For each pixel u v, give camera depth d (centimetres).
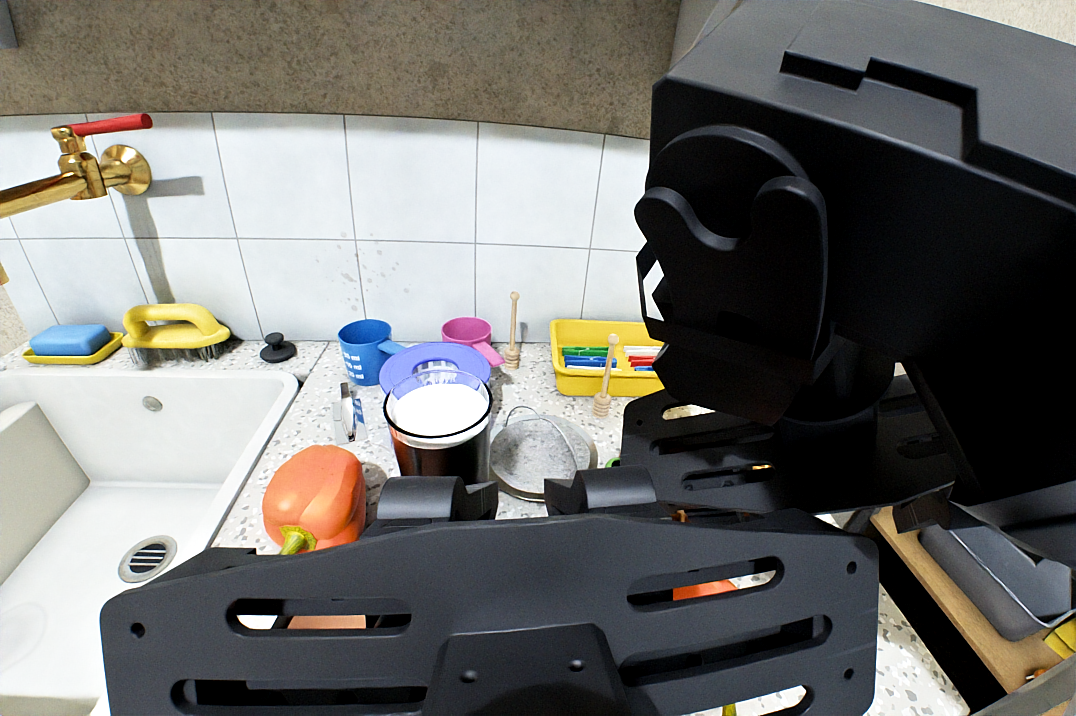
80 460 45.2
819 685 7.3
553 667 5.6
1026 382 5.4
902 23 5.1
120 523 43.6
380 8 37.9
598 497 10.9
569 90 46.0
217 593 5.8
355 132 42.8
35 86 32.6
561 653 5.9
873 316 6.1
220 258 45.9
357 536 29.0
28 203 27.1
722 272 6.5
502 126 45.9
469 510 12.1
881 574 120.8
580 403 50.4
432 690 5.1
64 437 43.1
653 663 8.3
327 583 6.1
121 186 38.3
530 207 51.3
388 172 45.8
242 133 40.0
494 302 56.8
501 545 6.7
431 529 6.5
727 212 5.9
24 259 39.6
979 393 5.8
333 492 27.4
